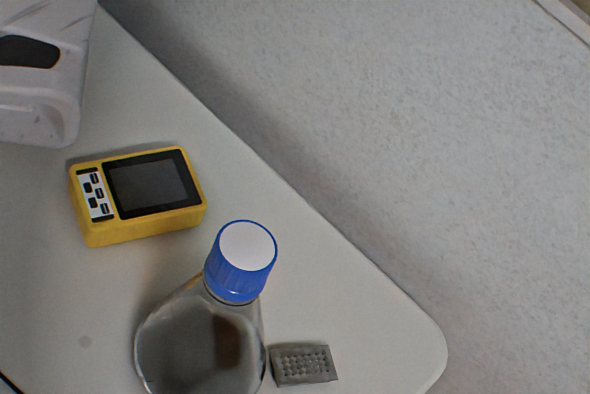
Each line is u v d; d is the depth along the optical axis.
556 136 0.695
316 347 0.740
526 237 0.771
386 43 0.728
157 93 0.814
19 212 0.692
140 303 0.702
